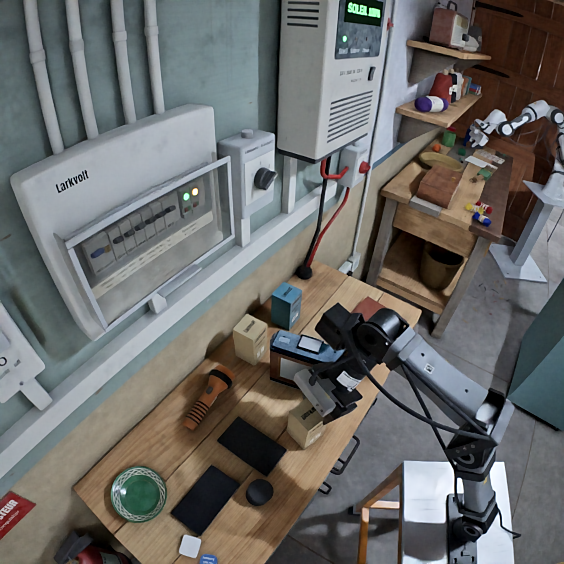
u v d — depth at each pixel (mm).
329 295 1103
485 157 2116
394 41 1036
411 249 2151
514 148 2322
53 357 463
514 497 1227
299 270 1151
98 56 326
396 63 1136
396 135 1500
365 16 561
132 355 585
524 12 1644
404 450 1440
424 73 1264
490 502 530
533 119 1734
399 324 546
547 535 1060
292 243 1069
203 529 585
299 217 917
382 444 1464
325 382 620
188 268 522
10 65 244
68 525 645
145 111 428
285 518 622
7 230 331
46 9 239
